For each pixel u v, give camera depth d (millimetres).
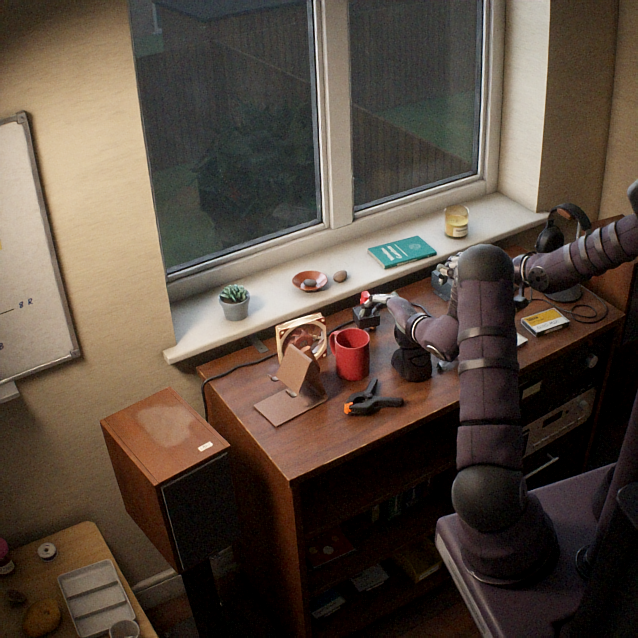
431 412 1810
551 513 1358
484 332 1208
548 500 1384
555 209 2062
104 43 1485
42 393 1813
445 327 1598
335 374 1936
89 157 1595
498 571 1215
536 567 1220
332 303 2166
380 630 2289
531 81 2234
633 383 2931
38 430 1857
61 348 1770
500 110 2392
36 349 1735
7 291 1627
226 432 1984
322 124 2100
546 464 2223
